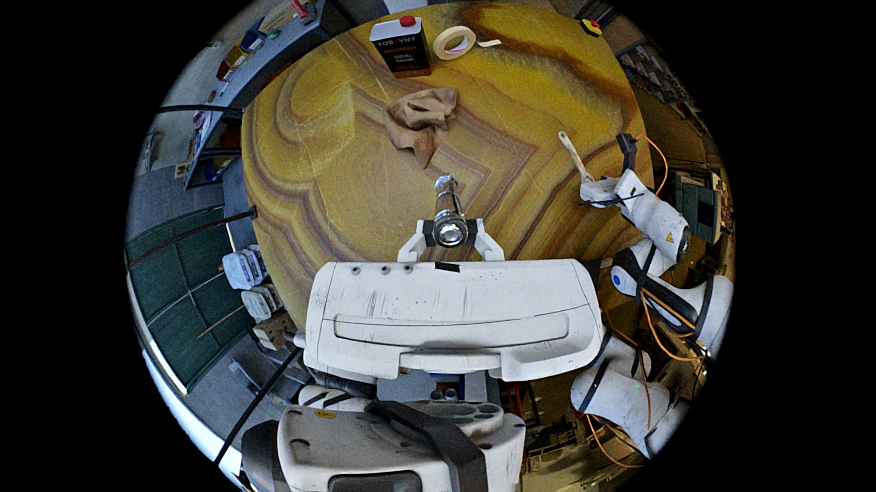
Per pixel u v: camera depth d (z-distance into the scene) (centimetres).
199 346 80.6
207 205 125.9
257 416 115.4
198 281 108.0
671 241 12.1
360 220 53.4
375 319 10.2
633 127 28.9
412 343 9.3
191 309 86.3
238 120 97.5
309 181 51.2
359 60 36.1
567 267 10.4
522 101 36.7
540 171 42.6
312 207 53.9
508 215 47.8
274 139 47.0
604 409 14.5
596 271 46.2
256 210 57.5
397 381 207.4
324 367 9.5
